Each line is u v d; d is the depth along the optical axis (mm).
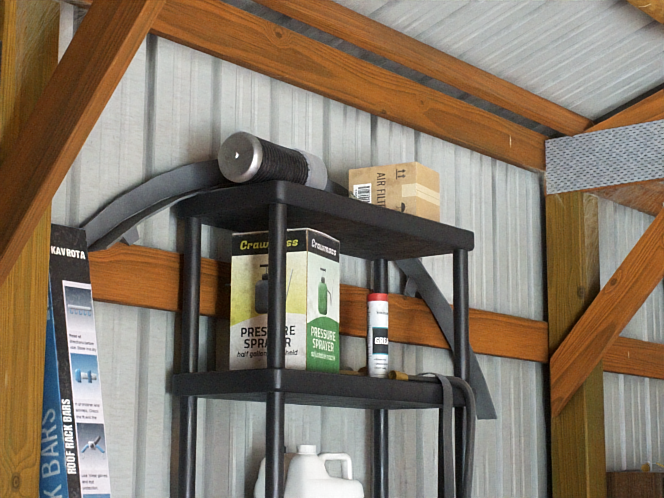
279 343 2835
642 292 4222
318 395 2938
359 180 3397
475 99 4255
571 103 4495
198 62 3268
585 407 4340
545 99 4372
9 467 2472
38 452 2529
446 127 4090
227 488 3191
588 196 4512
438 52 3863
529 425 4380
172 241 3133
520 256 4451
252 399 3121
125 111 3055
